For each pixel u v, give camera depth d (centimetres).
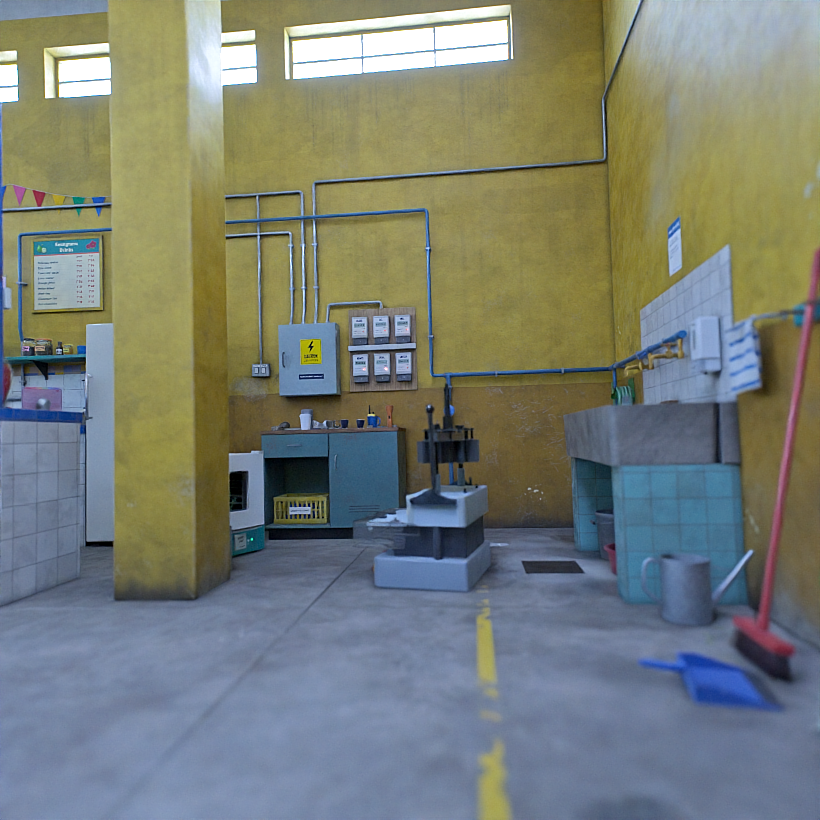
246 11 497.3
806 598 202.1
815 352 191.7
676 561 239.7
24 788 129.7
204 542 285.1
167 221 283.6
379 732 147.7
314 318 474.4
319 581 304.0
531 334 461.9
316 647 208.4
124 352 283.1
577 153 464.1
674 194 315.8
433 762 133.7
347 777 128.8
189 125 285.1
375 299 475.8
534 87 469.8
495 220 468.5
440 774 128.9
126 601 277.7
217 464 301.9
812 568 197.7
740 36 238.0
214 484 297.7
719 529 247.9
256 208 489.4
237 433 483.0
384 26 494.9
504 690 169.6
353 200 481.2
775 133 212.8
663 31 327.7
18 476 289.1
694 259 290.3
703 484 249.2
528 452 458.3
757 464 232.7
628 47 396.7
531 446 458.2
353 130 483.6
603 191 460.8
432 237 473.2
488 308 466.2
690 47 289.6
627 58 399.6
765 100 219.4
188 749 142.8
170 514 277.4
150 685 180.9
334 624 233.3
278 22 494.0
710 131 268.1
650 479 251.5
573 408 456.2
